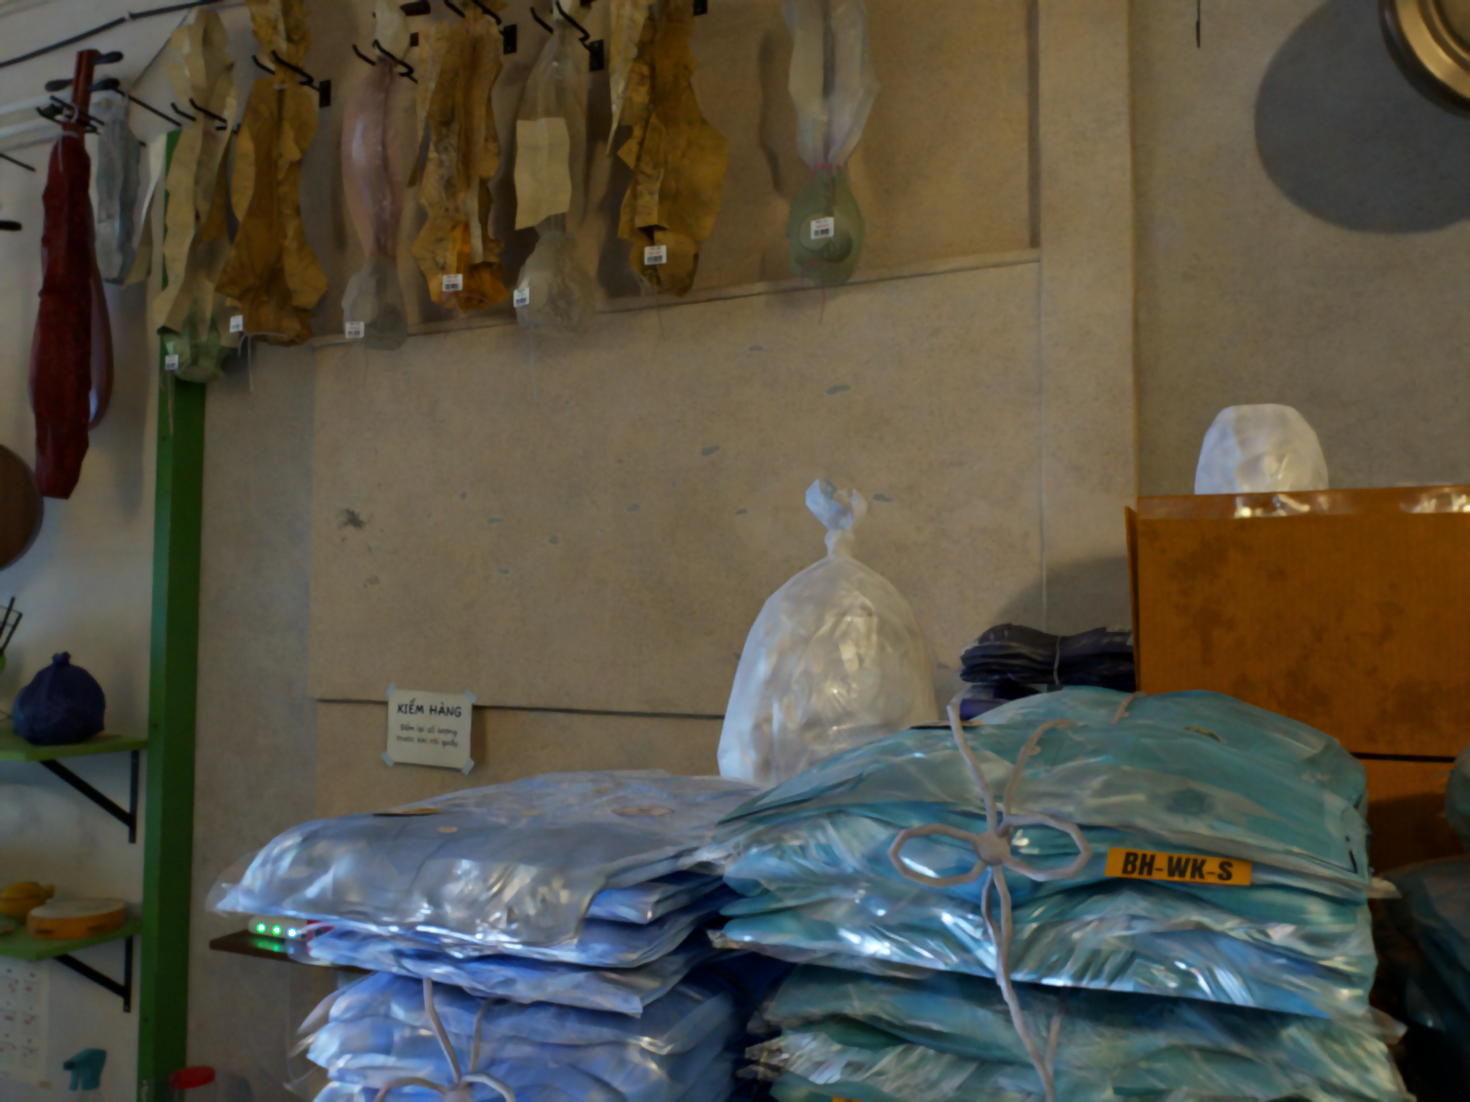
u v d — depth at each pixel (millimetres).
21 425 3061
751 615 2153
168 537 2696
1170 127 1930
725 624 2173
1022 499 1963
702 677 2187
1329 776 767
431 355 2483
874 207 2133
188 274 2605
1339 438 1806
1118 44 1917
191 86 2601
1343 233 1818
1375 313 1794
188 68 2590
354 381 2565
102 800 2746
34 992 2930
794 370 2143
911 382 2052
